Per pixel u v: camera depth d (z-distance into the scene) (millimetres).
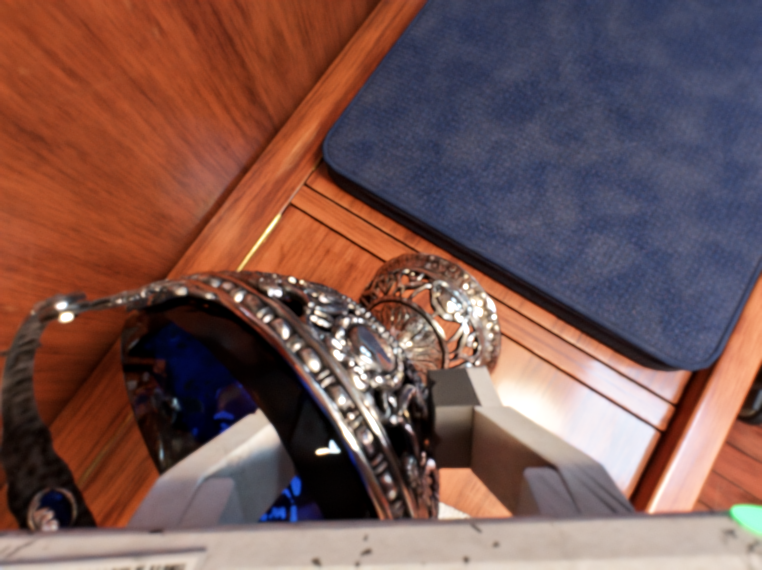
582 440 367
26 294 308
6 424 109
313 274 423
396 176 391
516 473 69
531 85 396
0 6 207
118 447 395
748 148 369
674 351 337
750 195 360
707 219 356
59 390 394
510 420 72
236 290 87
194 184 400
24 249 287
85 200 307
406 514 78
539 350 388
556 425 371
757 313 362
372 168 395
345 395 75
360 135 403
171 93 321
